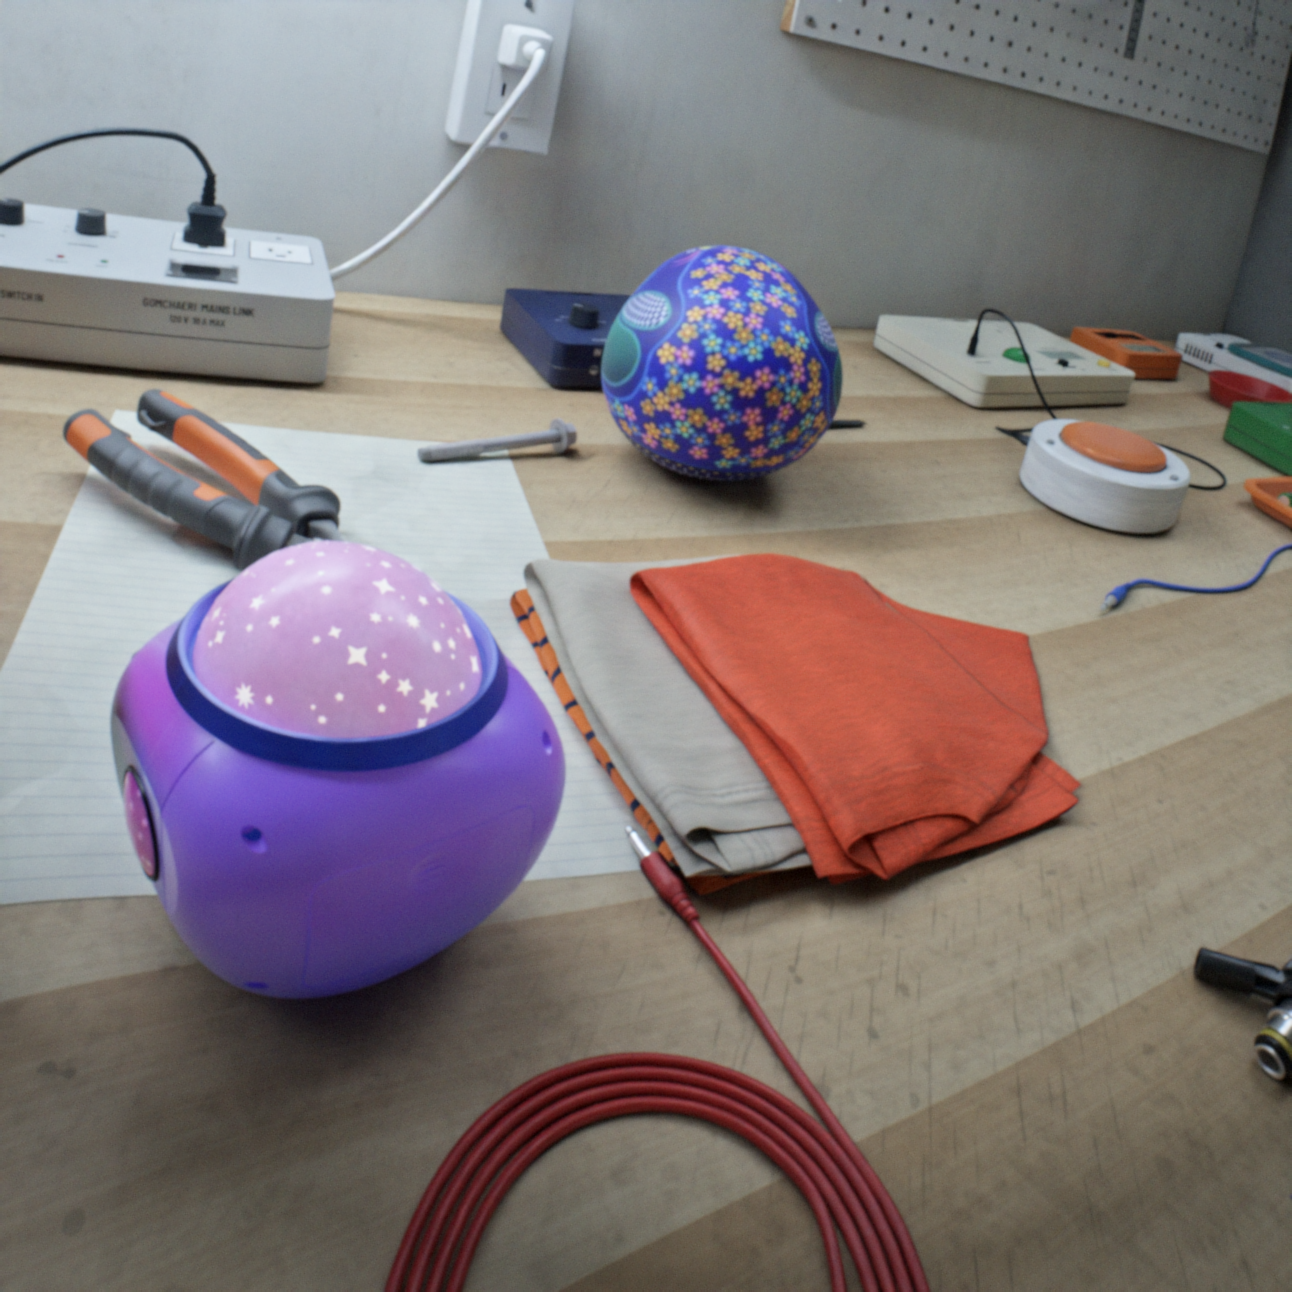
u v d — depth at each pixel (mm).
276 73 670
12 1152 146
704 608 351
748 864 246
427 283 754
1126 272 1117
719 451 491
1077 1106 191
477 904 191
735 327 491
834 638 359
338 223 713
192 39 638
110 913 191
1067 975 230
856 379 785
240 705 175
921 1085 192
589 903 235
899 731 305
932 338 839
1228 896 265
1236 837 295
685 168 832
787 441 498
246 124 668
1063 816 302
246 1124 157
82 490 367
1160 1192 175
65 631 281
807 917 243
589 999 203
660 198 828
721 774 282
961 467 634
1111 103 1011
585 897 237
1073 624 445
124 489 356
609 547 445
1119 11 990
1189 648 432
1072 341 1004
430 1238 145
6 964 174
